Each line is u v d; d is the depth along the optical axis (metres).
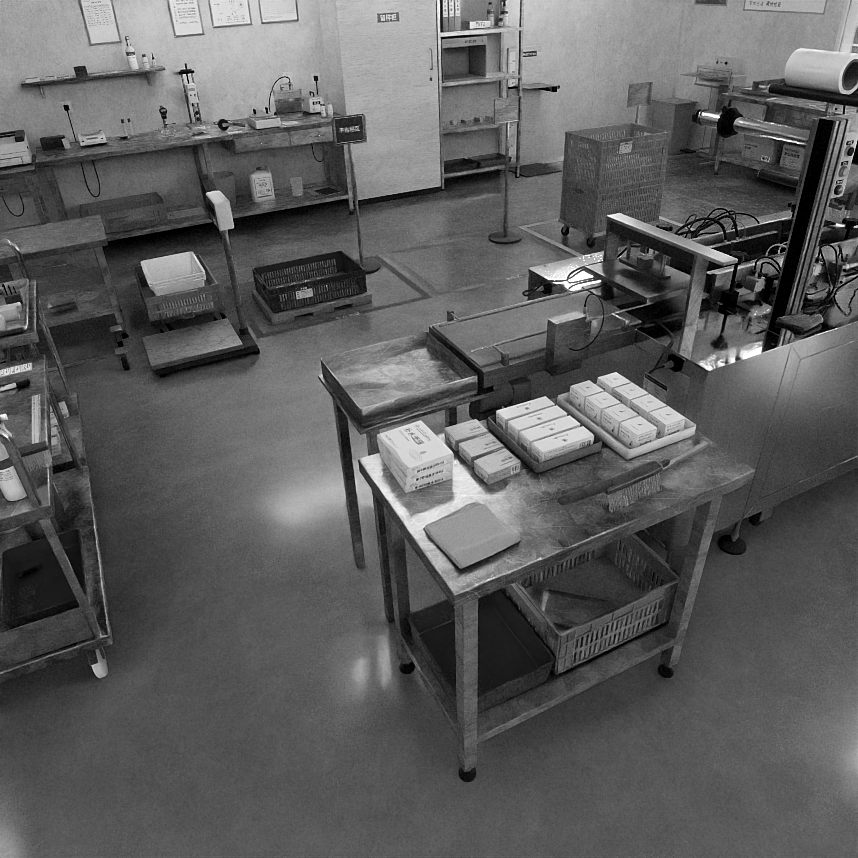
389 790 1.776
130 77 5.327
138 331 4.197
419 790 1.773
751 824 1.658
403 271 4.842
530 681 1.778
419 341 2.126
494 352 1.942
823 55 2.148
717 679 2.009
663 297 2.065
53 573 2.199
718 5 6.817
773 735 1.852
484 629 1.975
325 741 1.899
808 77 2.192
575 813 1.705
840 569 2.346
